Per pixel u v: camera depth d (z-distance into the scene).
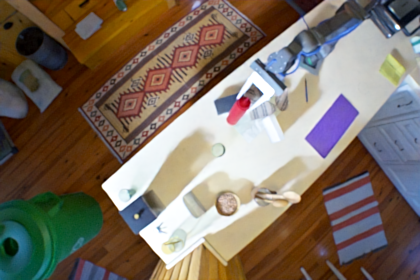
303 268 1.685
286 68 0.521
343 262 1.714
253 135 0.939
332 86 0.966
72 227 1.291
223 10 1.977
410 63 0.984
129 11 1.736
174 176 0.921
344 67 0.978
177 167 0.925
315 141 0.934
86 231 1.457
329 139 0.935
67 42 1.707
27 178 1.800
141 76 1.899
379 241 1.732
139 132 1.843
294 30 0.998
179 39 1.940
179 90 1.884
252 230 0.895
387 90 0.966
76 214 1.393
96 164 1.818
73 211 1.363
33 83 1.693
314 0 1.779
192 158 0.929
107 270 1.710
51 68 1.848
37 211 1.079
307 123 0.946
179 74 1.901
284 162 0.927
